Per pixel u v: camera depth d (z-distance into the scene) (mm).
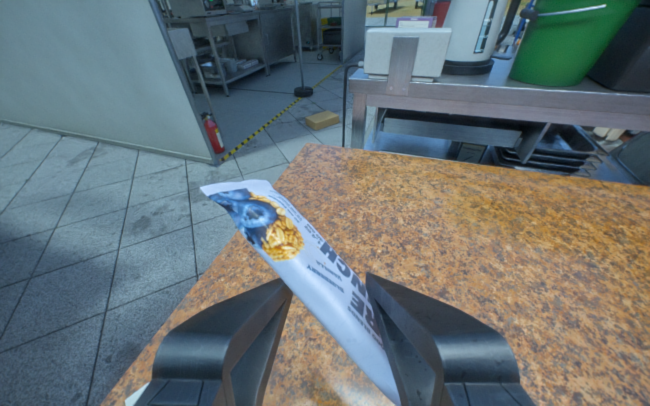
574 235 430
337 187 560
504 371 59
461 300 347
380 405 262
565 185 537
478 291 357
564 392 265
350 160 648
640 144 855
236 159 2058
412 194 531
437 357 62
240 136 2391
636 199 494
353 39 4925
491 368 59
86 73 1801
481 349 61
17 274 1247
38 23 1650
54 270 1265
